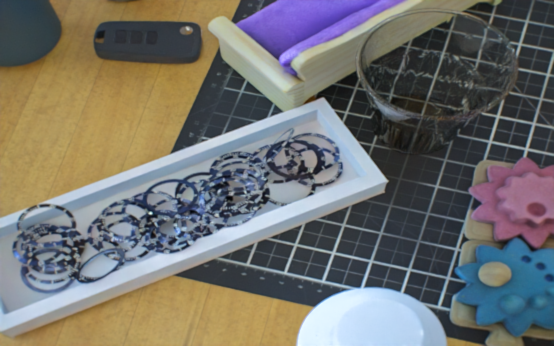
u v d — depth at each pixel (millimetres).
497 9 742
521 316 620
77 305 632
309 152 685
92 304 645
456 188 680
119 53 714
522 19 738
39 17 684
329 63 643
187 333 643
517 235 647
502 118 703
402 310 435
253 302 651
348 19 634
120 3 754
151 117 711
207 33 741
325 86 681
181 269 653
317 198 648
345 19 636
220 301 652
